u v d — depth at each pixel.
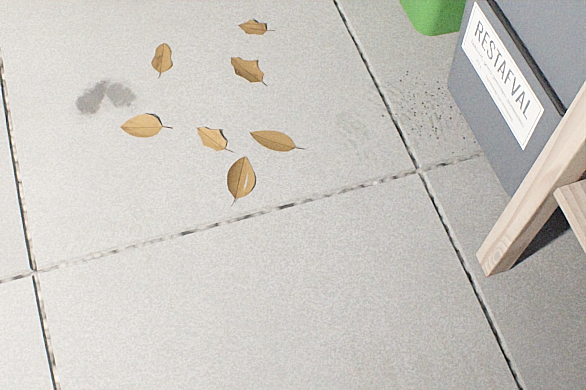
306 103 1.196
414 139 1.170
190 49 1.244
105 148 1.140
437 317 1.023
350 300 1.031
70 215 1.080
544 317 1.028
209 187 1.112
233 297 1.027
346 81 1.222
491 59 1.032
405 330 1.012
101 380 0.962
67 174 1.114
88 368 0.969
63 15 1.274
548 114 0.929
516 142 1.038
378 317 1.020
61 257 1.046
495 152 1.114
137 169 1.123
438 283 1.049
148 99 1.189
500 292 1.045
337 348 0.996
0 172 1.111
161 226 1.077
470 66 1.108
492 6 0.961
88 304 1.013
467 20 1.069
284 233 1.079
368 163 1.144
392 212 1.103
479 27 1.037
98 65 1.220
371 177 1.132
